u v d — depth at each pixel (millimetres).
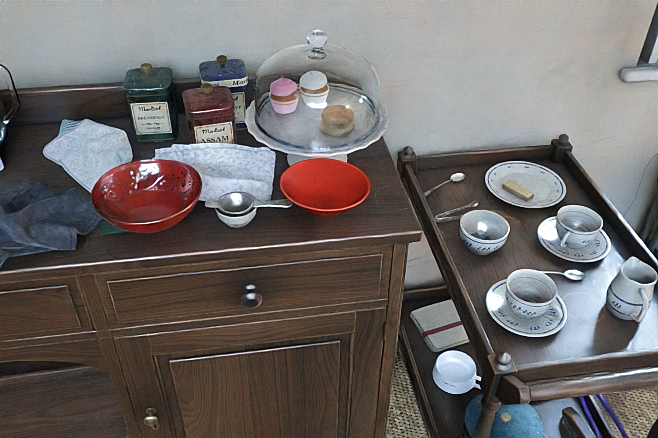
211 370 1310
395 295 1254
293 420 1464
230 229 1126
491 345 1166
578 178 1543
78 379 1783
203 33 1363
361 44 1436
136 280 1116
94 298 1135
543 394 999
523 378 1097
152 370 1277
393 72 1492
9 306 1107
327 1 1362
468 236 1311
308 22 1384
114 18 1314
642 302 1177
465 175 1568
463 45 1477
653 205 1805
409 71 1497
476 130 1631
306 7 1363
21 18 1285
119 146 1292
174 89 1386
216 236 1111
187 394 1346
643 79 1572
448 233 1402
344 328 1289
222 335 1245
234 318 1223
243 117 1351
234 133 1247
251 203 1128
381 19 1406
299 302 1215
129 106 1281
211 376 1322
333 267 1172
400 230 1129
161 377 1303
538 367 1086
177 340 1234
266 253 1103
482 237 1346
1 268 1045
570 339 1179
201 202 1183
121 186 1146
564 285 1285
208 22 1350
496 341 1173
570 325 1204
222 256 1092
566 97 1612
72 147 1310
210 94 1232
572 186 1539
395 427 1831
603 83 1603
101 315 1163
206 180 1144
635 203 1884
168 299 1156
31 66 1349
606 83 1605
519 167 1580
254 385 1362
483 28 1458
